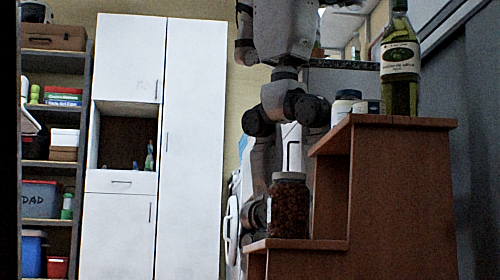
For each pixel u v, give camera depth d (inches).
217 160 183.84
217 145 184.59
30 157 180.68
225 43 190.15
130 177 180.41
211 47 189.48
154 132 201.10
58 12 205.90
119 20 187.96
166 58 187.46
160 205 179.94
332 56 171.03
